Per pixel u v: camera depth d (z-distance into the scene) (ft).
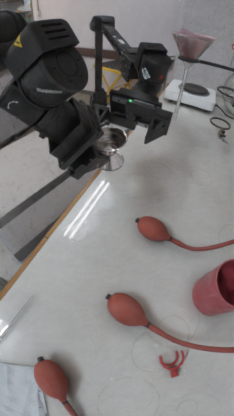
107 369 0.694
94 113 0.957
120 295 0.897
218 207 1.470
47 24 0.449
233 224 1.345
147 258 1.169
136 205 1.482
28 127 7.183
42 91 0.526
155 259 1.164
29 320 0.857
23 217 3.373
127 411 0.509
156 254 1.189
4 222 2.075
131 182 1.660
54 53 0.490
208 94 2.832
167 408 0.504
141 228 1.218
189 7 2.648
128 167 1.800
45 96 0.546
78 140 0.754
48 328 0.838
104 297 0.987
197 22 2.763
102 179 1.677
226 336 0.774
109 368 0.699
